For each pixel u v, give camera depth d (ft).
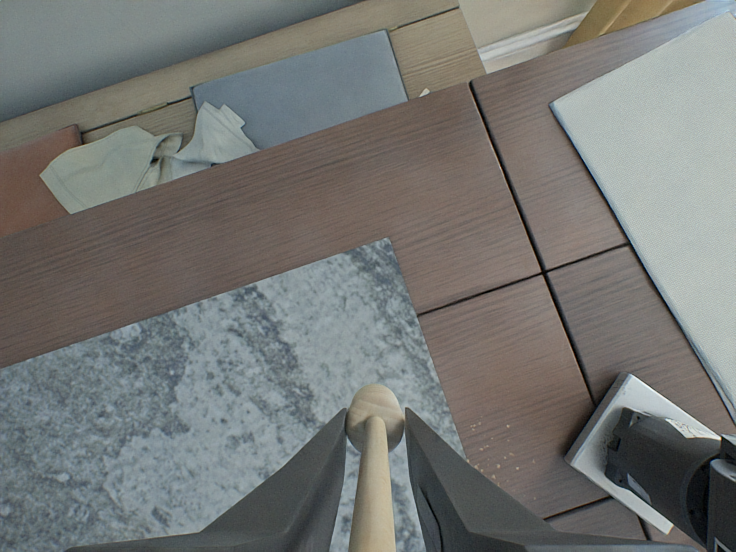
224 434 0.835
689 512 0.587
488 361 0.842
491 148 0.891
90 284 0.881
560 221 0.869
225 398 0.843
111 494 0.828
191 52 2.052
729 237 0.850
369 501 0.165
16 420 0.850
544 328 0.846
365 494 0.173
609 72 0.899
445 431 0.824
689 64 0.891
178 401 0.845
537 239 0.866
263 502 0.217
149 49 1.943
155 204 0.897
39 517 0.827
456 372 0.841
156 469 0.831
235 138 1.815
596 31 2.662
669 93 0.886
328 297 0.860
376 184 0.889
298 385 0.842
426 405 0.831
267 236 0.882
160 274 0.880
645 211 0.858
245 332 0.857
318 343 0.850
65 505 0.828
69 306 0.877
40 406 0.852
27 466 0.839
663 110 0.883
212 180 0.900
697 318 0.831
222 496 0.822
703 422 0.817
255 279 0.873
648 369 0.831
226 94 1.852
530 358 0.840
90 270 0.885
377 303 0.856
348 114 1.829
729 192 0.860
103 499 0.828
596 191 0.874
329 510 0.281
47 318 0.876
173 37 1.921
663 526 0.753
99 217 0.897
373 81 1.845
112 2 1.643
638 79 0.890
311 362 0.846
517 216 0.873
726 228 0.852
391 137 0.899
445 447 0.285
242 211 0.890
